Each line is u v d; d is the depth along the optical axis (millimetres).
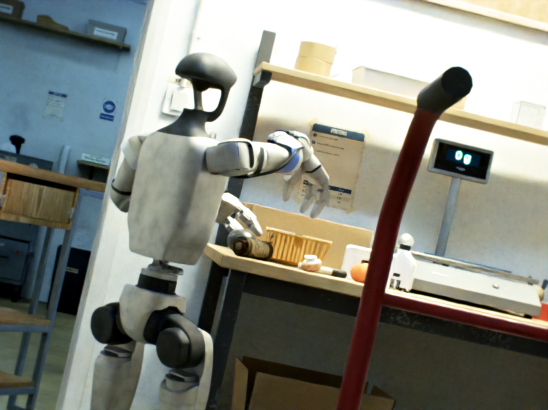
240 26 3583
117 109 9457
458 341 3681
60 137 9409
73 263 9034
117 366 2865
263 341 3610
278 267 2909
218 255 2992
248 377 3089
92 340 3535
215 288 3503
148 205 2773
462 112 3406
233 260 2895
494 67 3678
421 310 1295
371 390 3387
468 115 3409
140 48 3593
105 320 2848
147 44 3540
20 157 8982
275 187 3605
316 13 3609
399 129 3646
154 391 3574
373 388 3374
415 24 3646
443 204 3667
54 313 4292
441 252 3508
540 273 3708
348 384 1290
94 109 9436
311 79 3353
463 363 3685
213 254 3145
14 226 8972
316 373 3376
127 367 2881
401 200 1283
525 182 3697
